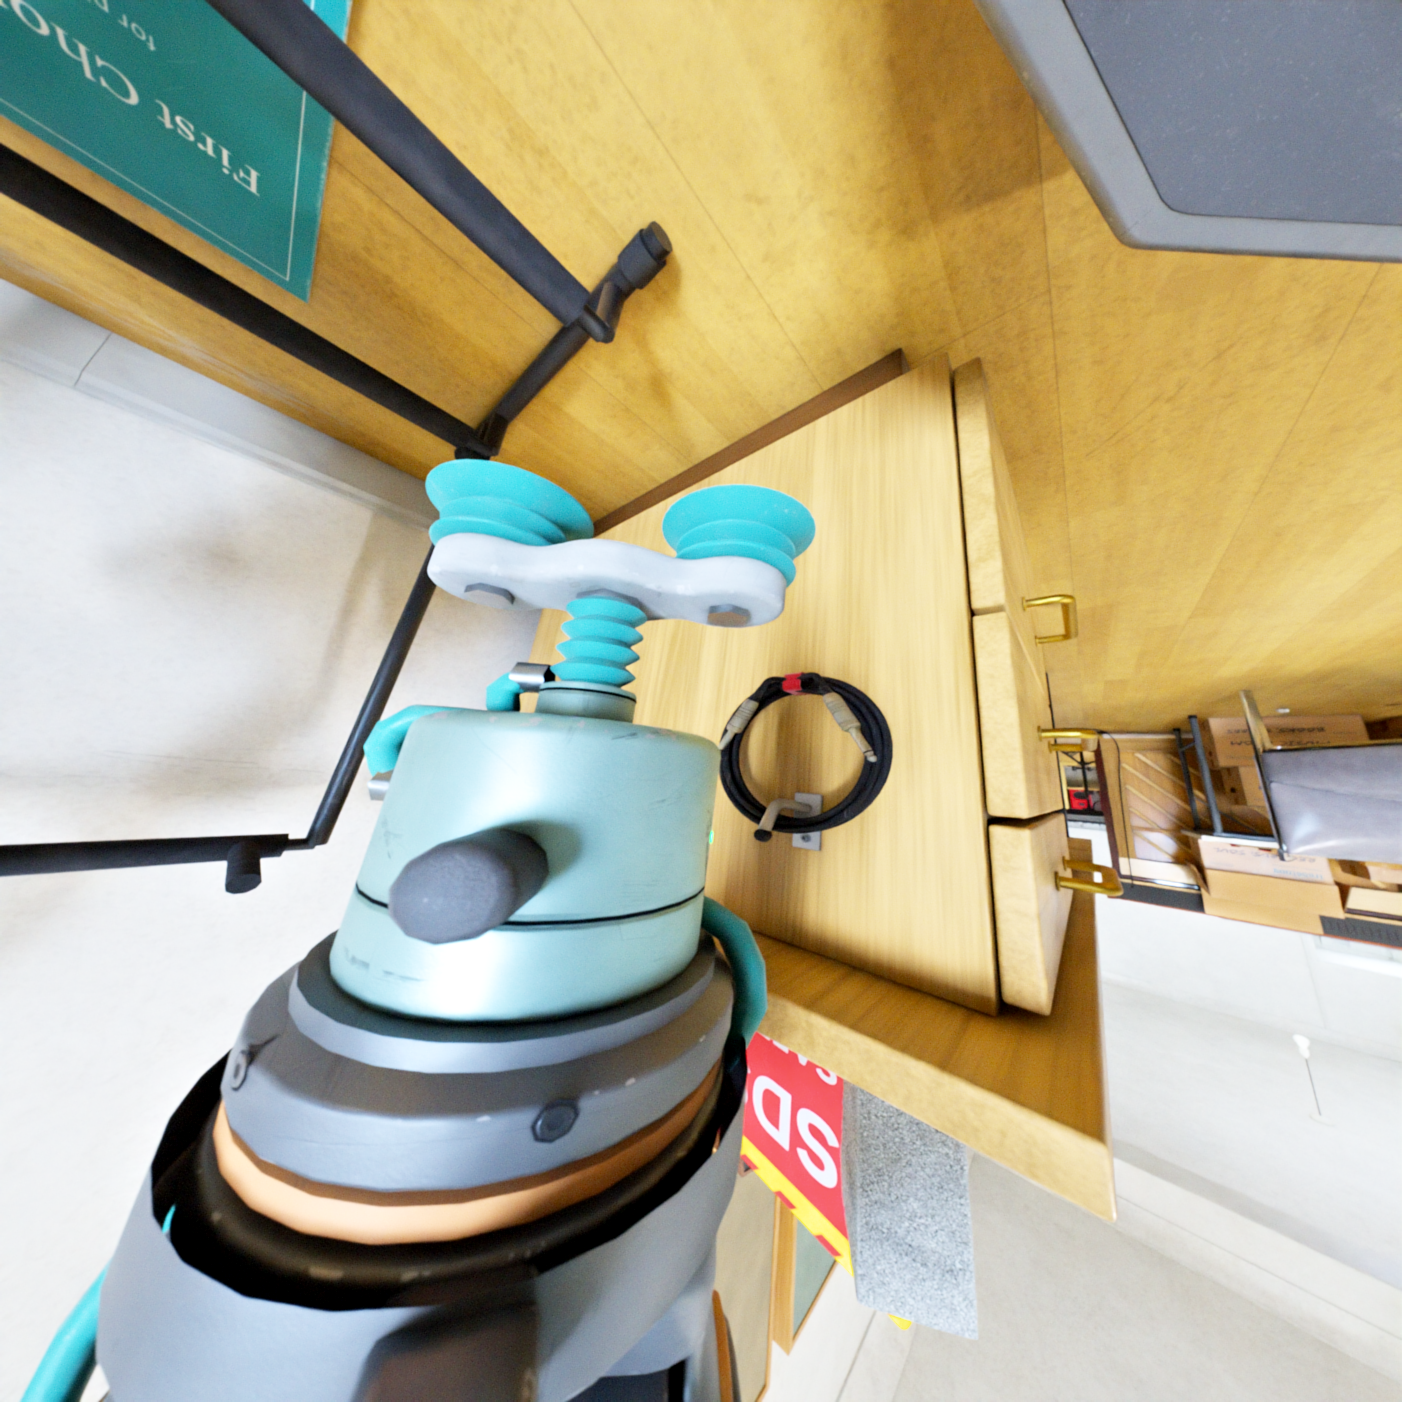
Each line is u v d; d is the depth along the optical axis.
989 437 0.326
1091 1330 1.508
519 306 0.405
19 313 0.418
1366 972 3.585
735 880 0.341
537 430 0.555
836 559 0.374
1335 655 1.130
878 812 0.287
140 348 0.473
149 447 0.480
